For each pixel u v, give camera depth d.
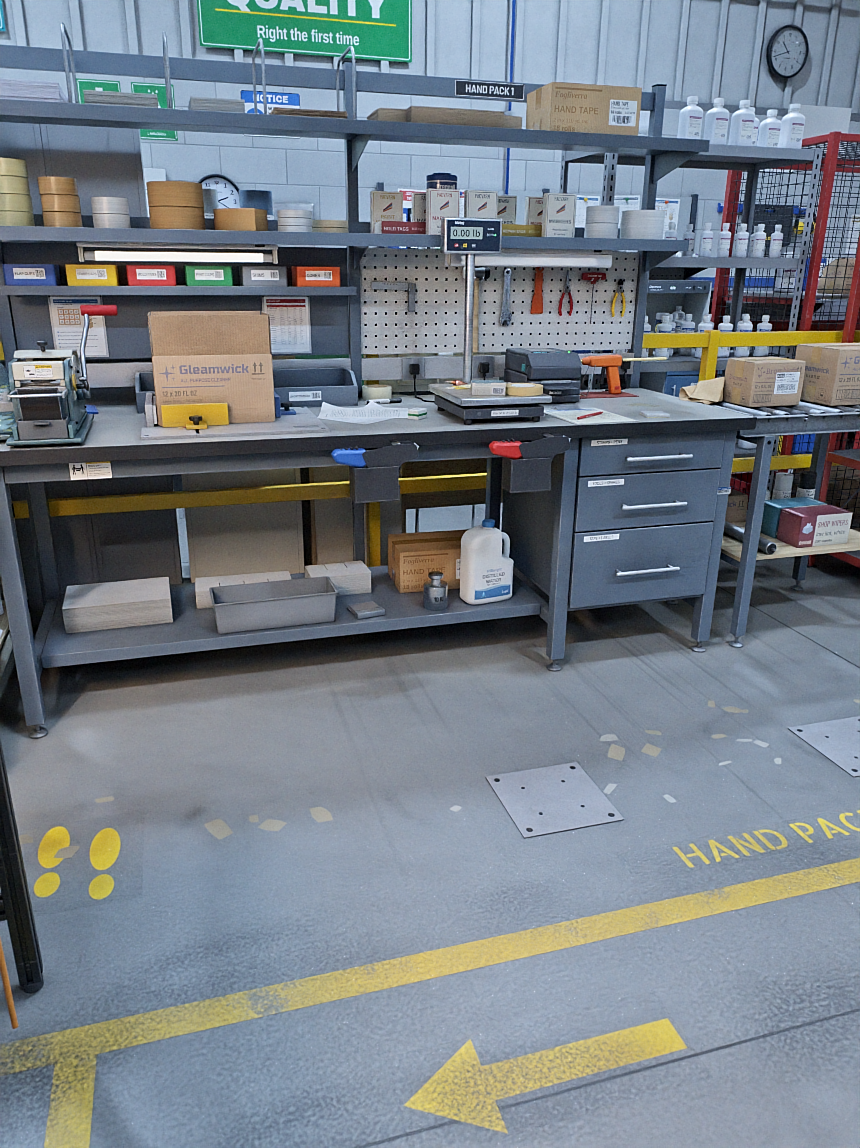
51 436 2.240
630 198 6.000
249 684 2.882
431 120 2.656
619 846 2.090
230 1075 1.488
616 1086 1.475
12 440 2.219
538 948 1.773
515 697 2.812
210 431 2.442
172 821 2.168
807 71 6.125
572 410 2.908
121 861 2.020
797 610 3.557
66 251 2.774
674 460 2.839
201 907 1.878
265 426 2.526
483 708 2.740
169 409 2.478
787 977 1.706
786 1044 1.557
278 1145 1.370
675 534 2.938
